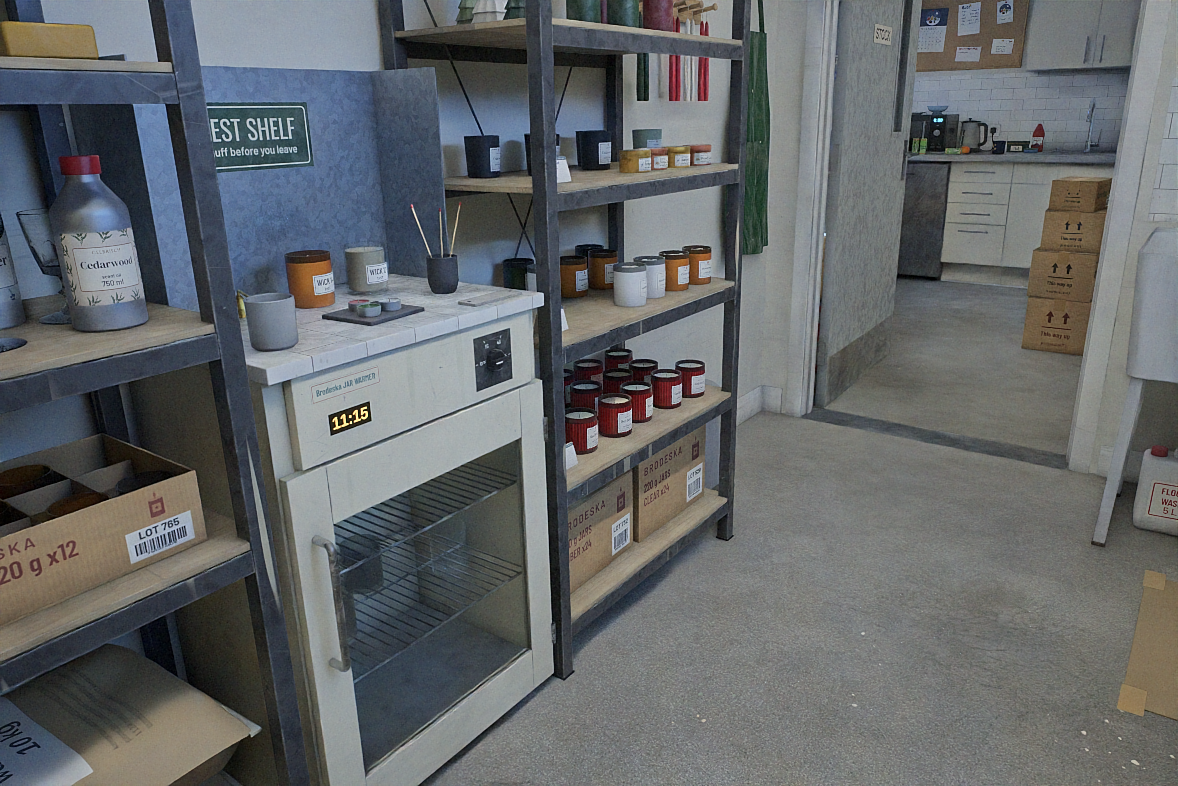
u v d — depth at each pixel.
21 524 1.099
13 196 1.281
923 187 6.134
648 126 2.629
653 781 1.645
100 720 1.232
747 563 2.430
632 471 2.214
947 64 6.376
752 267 3.395
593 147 2.077
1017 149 6.117
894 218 4.097
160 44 1.015
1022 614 2.159
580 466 1.932
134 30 1.380
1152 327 2.242
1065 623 2.117
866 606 2.208
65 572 1.067
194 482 1.188
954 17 6.267
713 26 2.842
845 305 3.673
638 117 2.577
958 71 6.359
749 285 3.401
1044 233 4.345
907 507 2.750
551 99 1.573
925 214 6.175
